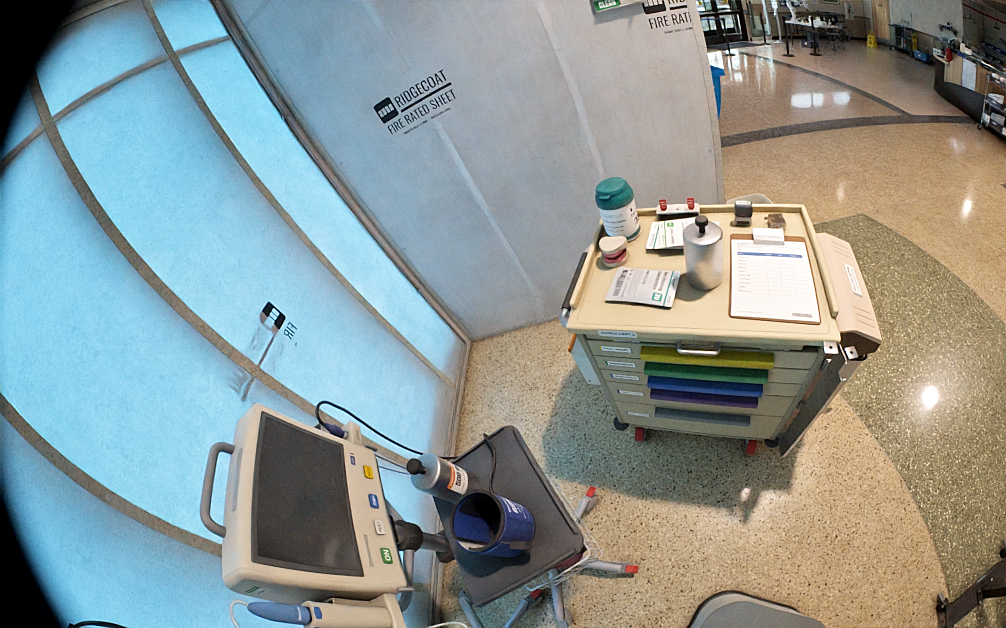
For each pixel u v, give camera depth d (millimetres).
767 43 5879
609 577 1083
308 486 356
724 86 4060
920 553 519
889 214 1517
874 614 493
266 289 904
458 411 1916
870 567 632
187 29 396
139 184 409
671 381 900
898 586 501
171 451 453
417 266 1780
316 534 307
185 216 593
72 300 212
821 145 2279
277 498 296
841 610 591
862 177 1828
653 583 1006
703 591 910
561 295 1974
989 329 734
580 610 1023
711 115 1143
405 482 1331
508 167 1368
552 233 1642
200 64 524
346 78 979
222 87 658
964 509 468
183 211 584
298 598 246
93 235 270
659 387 918
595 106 1158
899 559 570
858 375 1127
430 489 550
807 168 2146
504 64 1023
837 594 644
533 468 656
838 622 565
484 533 572
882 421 948
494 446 724
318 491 365
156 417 436
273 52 793
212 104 632
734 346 702
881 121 2186
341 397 1143
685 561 1018
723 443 1264
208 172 667
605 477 1380
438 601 1184
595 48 975
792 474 1044
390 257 1639
